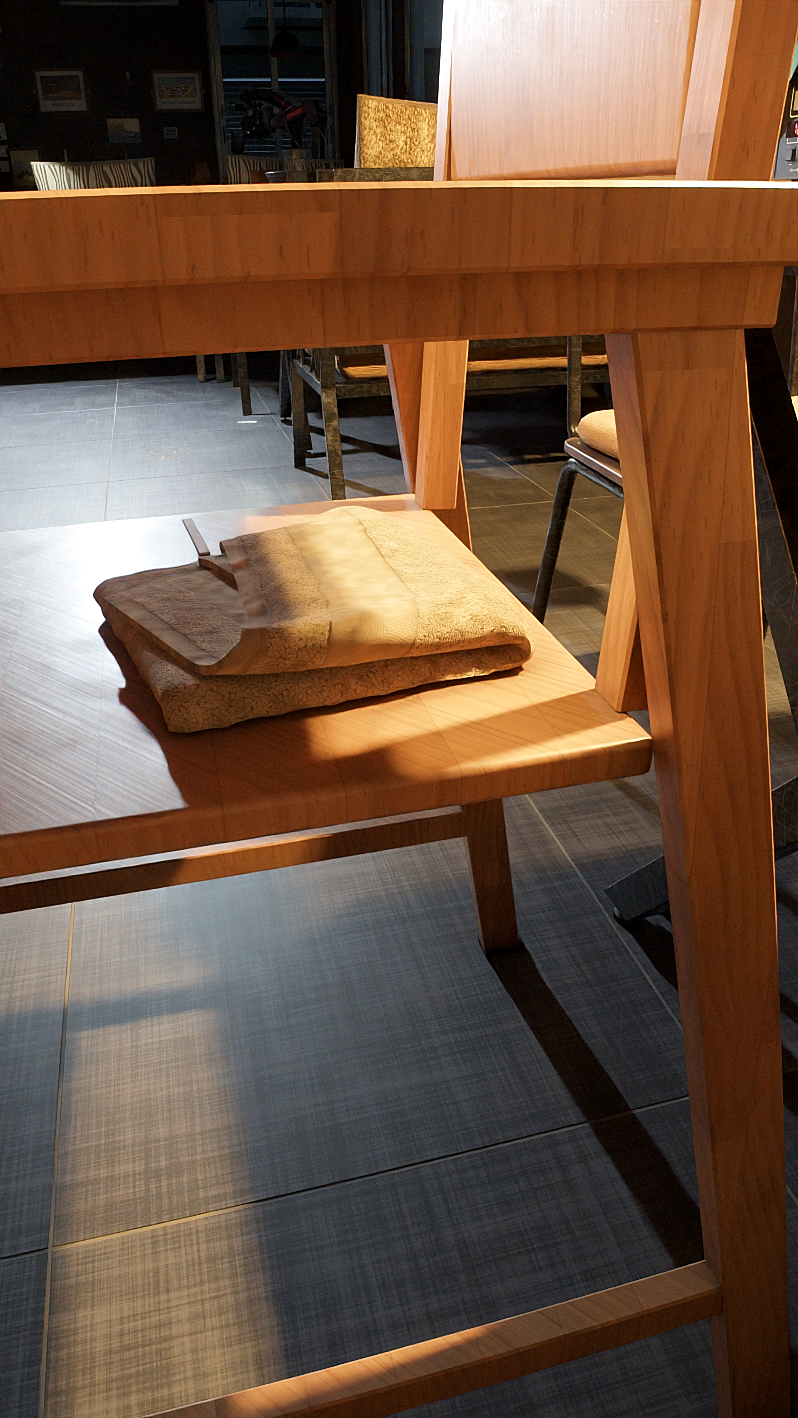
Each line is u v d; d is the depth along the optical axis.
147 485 2.732
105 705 0.401
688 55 0.300
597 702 0.396
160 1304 0.690
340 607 0.407
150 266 0.222
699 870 0.373
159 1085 0.869
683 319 0.285
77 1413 0.623
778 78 0.285
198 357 4.267
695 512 0.315
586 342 2.314
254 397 3.937
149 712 0.395
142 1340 0.667
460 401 0.613
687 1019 0.423
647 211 0.245
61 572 0.547
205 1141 0.816
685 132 0.305
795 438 0.689
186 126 7.451
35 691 0.413
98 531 0.615
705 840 0.368
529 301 0.271
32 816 0.329
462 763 0.355
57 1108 0.848
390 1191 0.771
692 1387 0.632
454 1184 0.776
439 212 0.233
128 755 0.364
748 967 0.400
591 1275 0.705
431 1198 0.765
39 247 0.214
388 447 3.091
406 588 0.424
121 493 2.662
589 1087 0.860
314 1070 0.883
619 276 0.274
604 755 0.365
